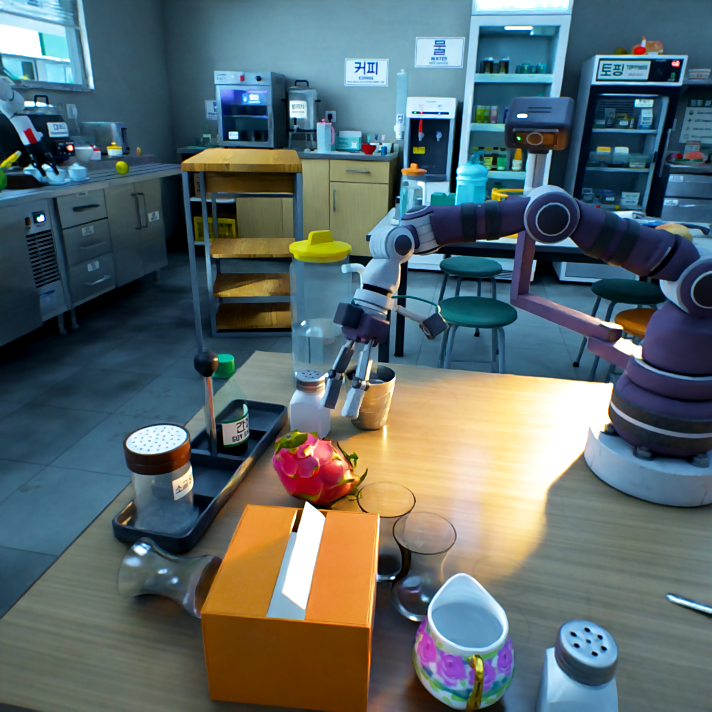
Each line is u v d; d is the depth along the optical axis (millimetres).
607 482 731
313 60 4780
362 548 484
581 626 407
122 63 4390
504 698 459
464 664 421
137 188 3770
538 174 920
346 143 4832
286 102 4944
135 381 2737
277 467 640
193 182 5009
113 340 3215
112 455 2149
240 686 444
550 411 911
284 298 4010
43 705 445
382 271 653
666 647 507
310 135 4711
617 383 745
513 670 439
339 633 414
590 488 723
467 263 3055
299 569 448
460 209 666
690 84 4142
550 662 413
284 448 627
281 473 638
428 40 4565
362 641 415
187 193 2447
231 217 5277
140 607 535
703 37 4227
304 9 4652
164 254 4184
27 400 2536
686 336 658
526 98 856
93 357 2990
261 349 3140
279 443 626
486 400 941
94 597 545
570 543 628
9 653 487
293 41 4755
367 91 4791
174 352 3074
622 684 473
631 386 714
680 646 508
